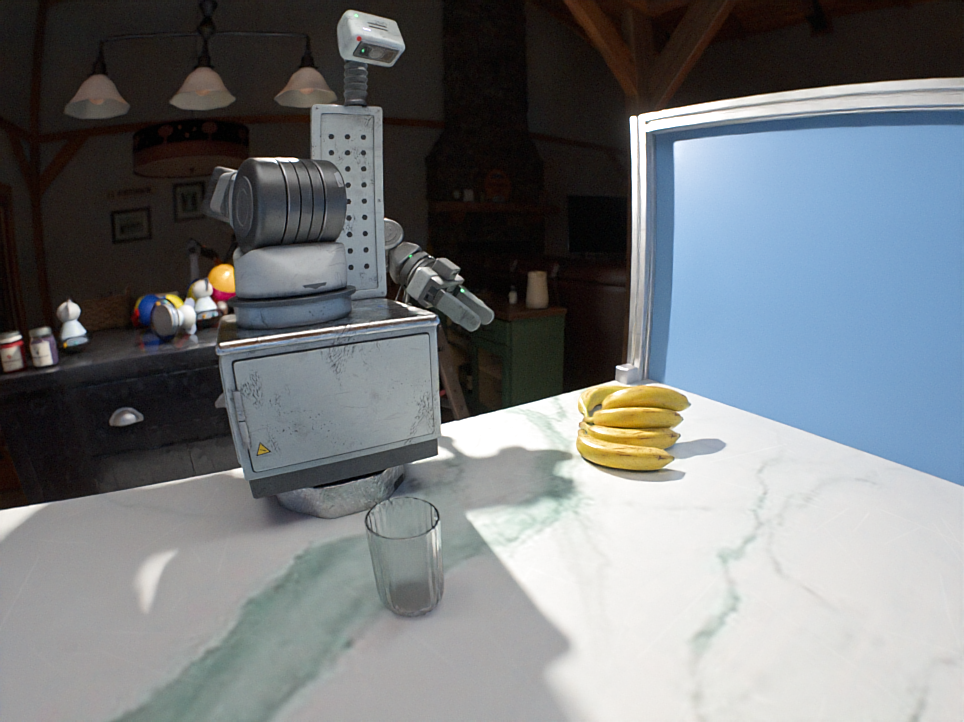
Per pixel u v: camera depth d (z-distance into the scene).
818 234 0.635
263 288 0.457
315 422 0.480
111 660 0.264
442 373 2.256
